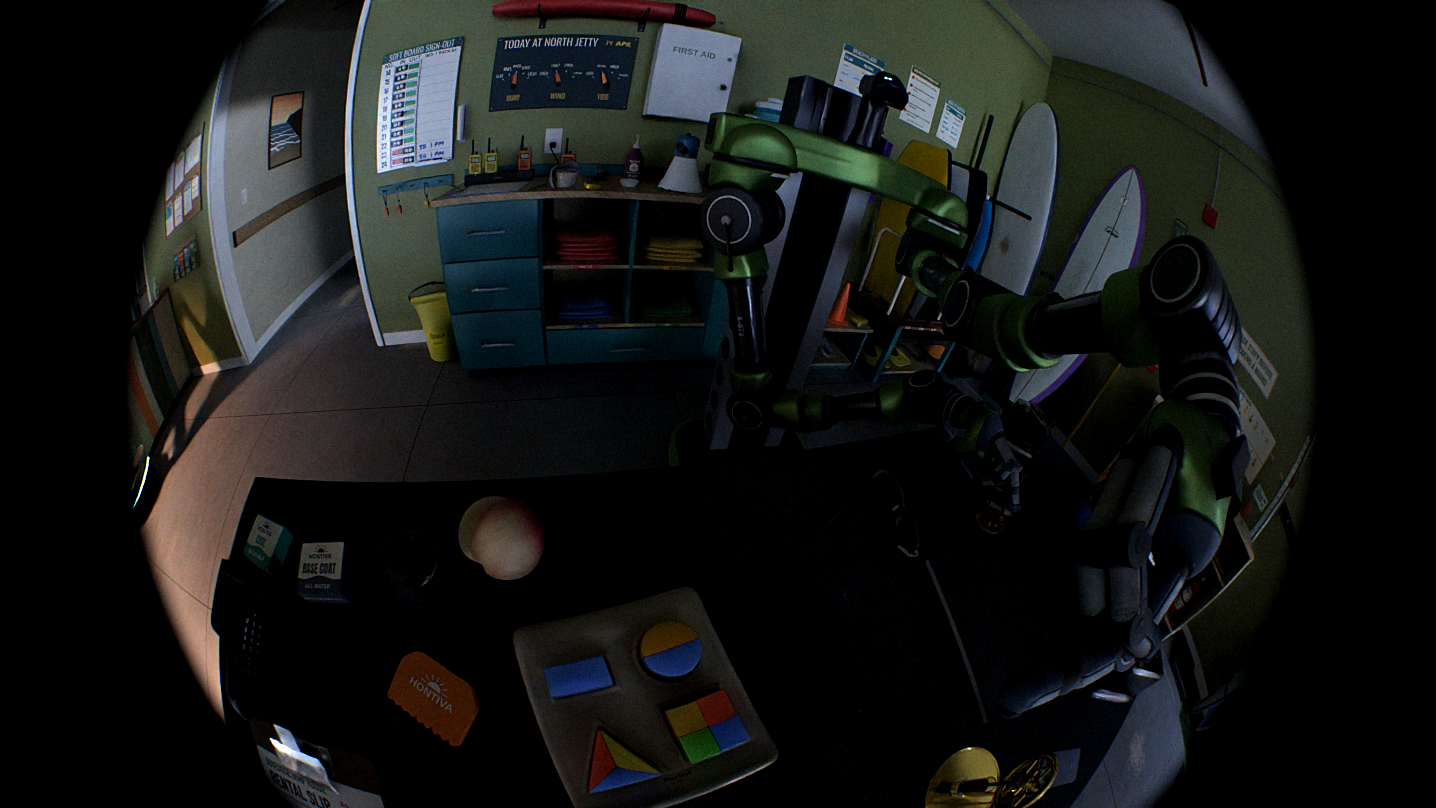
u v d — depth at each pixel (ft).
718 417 3.634
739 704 0.789
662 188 4.405
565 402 5.297
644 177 5.317
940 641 1.008
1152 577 0.220
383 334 5.182
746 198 1.727
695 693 0.790
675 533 1.243
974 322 1.261
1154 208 3.587
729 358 3.261
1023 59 4.588
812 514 1.411
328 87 3.544
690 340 5.932
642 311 5.593
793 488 1.501
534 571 1.009
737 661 0.922
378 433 3.899
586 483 1.325
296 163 3.777
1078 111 4.595
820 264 2.797
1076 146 5.160
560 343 5.219
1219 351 0.195
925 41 4.417
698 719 0.684
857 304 7.860
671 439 4.021
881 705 0.824
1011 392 7.376
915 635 1.030
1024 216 6.395
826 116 2.025
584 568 1.066
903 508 1.503
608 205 5.427
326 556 0.668
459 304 4.255
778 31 4.124
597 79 4.021
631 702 0.737
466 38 2.774
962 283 1.376
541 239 4.215
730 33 4.031
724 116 1.736
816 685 0.880
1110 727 0.466
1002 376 8.152
